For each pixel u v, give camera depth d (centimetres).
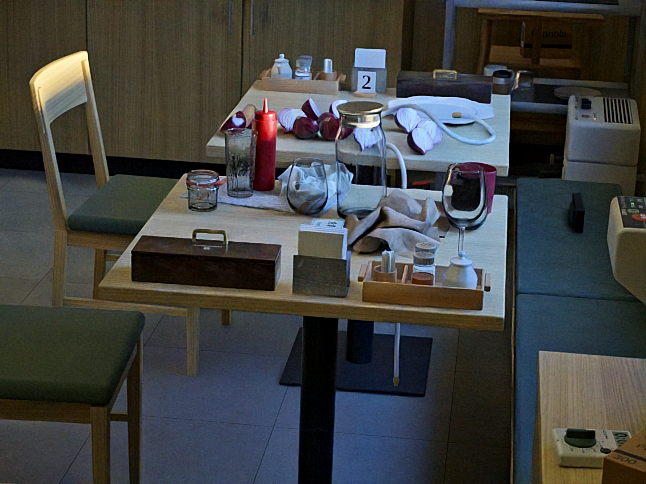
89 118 431.0
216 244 278.8
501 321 265.9
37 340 318.7
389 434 380.0
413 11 604.8
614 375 208.3
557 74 614.8
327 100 415.9
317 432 315.3
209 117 566.4
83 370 304.8
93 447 302.4
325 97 419.2
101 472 304.2
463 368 421.2
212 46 557.3
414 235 295.9
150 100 567.1
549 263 375.3
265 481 354.0
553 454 184.7
